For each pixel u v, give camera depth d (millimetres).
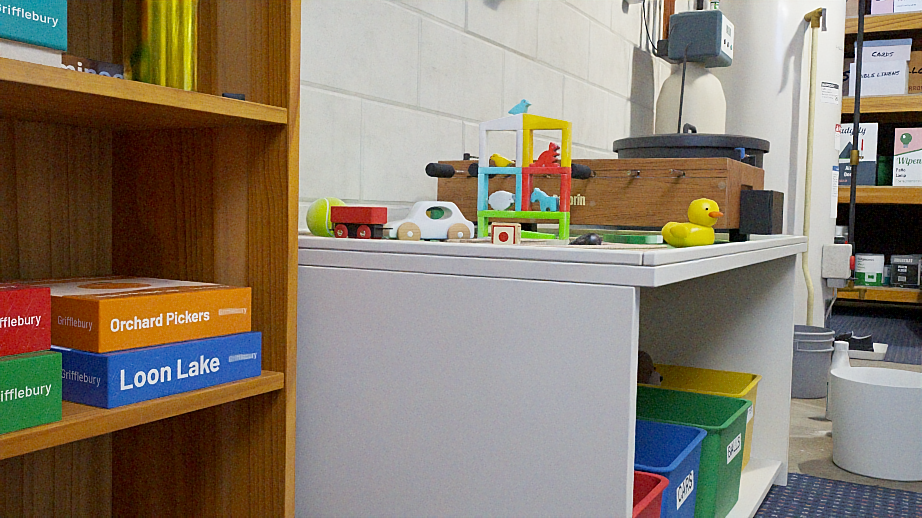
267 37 963
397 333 950
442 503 929
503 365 887
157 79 825
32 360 703
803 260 3131
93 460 1090
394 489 959
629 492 832
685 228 1183
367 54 1609
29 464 1012
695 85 2947
